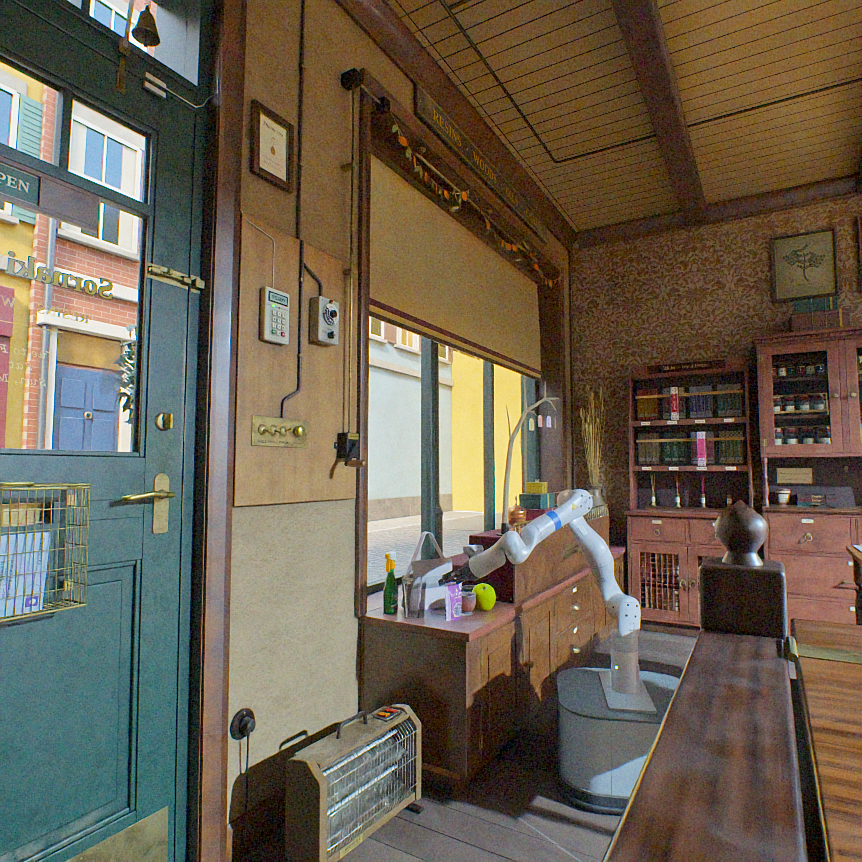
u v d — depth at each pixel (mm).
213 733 1506
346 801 1632
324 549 1937
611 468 4256
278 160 1797
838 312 3373
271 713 1706
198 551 1531
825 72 2604
